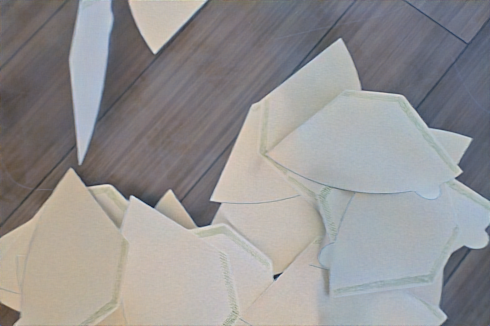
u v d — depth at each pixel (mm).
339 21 628
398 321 546
